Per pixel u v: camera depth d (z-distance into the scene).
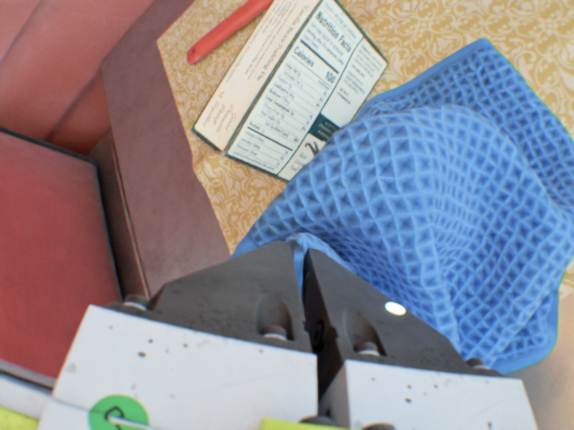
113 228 0.568
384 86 0.291
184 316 0.082
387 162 0.169
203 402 0.065
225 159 0.355
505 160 0.183
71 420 0.054
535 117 0.218
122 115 0.470
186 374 0.068
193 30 0.431
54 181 0.523
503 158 0.184
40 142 0.533
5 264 0.397
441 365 0.088
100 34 0.509
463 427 0.072
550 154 0.210
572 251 0.180
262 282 0.107
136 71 0.477
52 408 0.054
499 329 0.201
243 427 0.063
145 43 0.482
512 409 0.078
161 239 0.384
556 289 0.193
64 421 0.054
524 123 0.221
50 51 0.496
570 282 0.202
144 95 0.454
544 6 0.236
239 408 0.066
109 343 0.068
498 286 0.201
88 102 0.594
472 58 0.246
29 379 0.071
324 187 0.176
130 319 0.073
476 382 0.082
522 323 0.196
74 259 0.482
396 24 0.297
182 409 0.063
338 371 0.082
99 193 0.588
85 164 0.592
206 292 0.094
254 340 0.081
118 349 0.068
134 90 0.469
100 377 0.062
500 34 0.251
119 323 0.072
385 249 0.174
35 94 0.535
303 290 0.134
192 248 0.360
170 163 0.401
